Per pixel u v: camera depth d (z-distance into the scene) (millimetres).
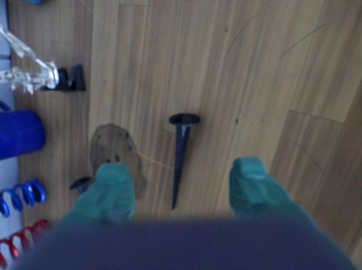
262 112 224
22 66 406
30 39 380
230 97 237
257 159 123
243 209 104
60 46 347
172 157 287
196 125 262
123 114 313
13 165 496
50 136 407
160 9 255
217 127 250
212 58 238
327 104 197
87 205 102
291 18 198
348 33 181
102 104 328
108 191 109
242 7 215
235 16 219
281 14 200
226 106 241
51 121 397
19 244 564
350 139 194
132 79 294
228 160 252
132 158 321
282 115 216
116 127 324
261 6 207
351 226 206
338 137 198
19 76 254
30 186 467
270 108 220
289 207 91
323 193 212
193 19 239
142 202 328
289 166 222
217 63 236
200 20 236
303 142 212
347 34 182
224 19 224
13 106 462
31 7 362
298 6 193
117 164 124
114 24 290
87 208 100
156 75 275
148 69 279
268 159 230
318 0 186
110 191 110
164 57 265
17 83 276
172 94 269
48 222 471
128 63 292
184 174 283
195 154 270
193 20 240
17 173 508
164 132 286
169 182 297
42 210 473
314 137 207
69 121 373
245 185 110
